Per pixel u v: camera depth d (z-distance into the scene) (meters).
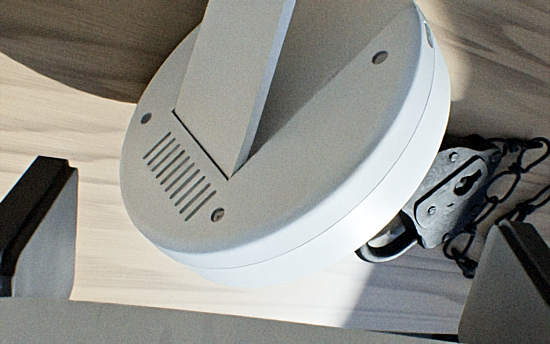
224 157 0.192
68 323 0.073
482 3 0.298
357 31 0.197
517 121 0.347
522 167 0.367
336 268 0.341
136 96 0.245
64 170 0.133
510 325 0.131
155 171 0.208
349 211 0.173
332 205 0.170
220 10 0.199
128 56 0.237
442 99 0.188
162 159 0.210
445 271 0.383
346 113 0.177
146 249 0.281
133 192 0.209
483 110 0.332
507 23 0.310
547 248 0.135
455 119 0.326
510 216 0.376
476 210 0.343
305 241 0.175
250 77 0.183
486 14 0.302
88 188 0.255
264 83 0.180
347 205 0.172
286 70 0.205
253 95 0.182
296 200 0.171
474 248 0.385
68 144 0.243
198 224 0.185
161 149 0.213
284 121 0.194
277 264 0.182
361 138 0.170
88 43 0.228
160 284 0.294
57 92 0.232
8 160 0.236
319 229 0.174
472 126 0.334
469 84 0.319
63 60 0.228
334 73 0.193
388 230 0.344
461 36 0.302
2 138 0.232
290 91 0.199
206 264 0.188
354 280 0.352
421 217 0.326
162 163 0.209
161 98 0.227
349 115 0.176
